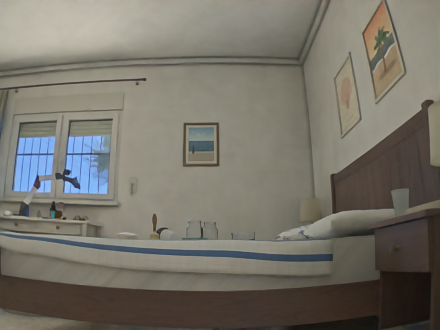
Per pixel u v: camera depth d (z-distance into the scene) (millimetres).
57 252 1328
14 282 1291
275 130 3919
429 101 1476
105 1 3046
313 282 1340
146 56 4056
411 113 1732
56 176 3535
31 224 3239
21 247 1332
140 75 4102
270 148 3868
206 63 4134
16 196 3738
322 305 1271
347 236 1536
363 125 2421
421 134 1562
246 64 4128
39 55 3861
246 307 1276
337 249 1372
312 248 1351
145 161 3840
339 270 1350
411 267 985
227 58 4094
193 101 4011
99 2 3052
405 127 1716
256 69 4111
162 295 1289
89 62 4108
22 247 1333
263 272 1319
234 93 4033
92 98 4022
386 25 1930
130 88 4061
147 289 1315
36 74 4137
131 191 3709
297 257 1336
